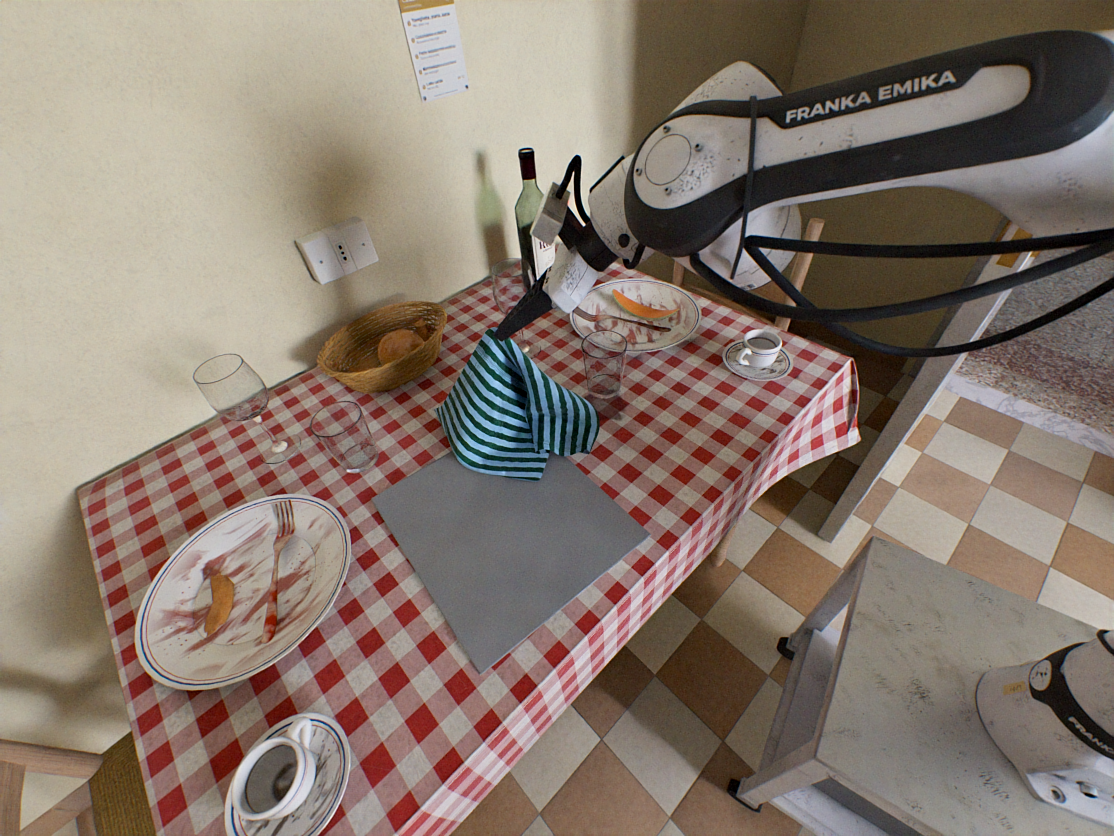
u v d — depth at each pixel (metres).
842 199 1.695
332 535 0.634
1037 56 0.223
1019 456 1.556
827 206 1.744
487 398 0.661
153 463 0.779
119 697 1.008
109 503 0.727
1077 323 1.995
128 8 0.557
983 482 1.499
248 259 0.773
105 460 0.773
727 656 1.207
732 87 0.375
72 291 0.646
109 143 0.601
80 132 0.579
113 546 0.670
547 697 0.537
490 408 0.671
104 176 0.613
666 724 1.115
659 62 1.167
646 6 1.059
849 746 0.605
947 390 1.786
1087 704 0.492
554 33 0.942
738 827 0.978
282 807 0.405
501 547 0.618
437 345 0.891
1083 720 0.495
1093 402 1.690
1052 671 0.533
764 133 0.285
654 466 0.694
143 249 0.676
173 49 0.599
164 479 0.753
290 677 0.529
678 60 1.207
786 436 0.752
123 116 0.598
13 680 0.842
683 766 1.057
